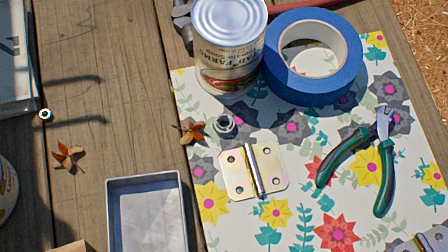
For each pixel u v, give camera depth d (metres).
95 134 0.582
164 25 0.644
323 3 0.646
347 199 0.555
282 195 0.555
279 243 0.534
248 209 0.548
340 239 0.537
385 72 0.621
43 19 0.644
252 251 0.530
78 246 0.498
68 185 0.557
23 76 0.583
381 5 0.664
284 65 0.579
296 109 0.598
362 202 0.554
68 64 0.618
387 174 0.552
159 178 0.547
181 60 0.624
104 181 0.559
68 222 0.540
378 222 0.545
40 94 0.608
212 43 0.502
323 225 0.543
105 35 0.636
